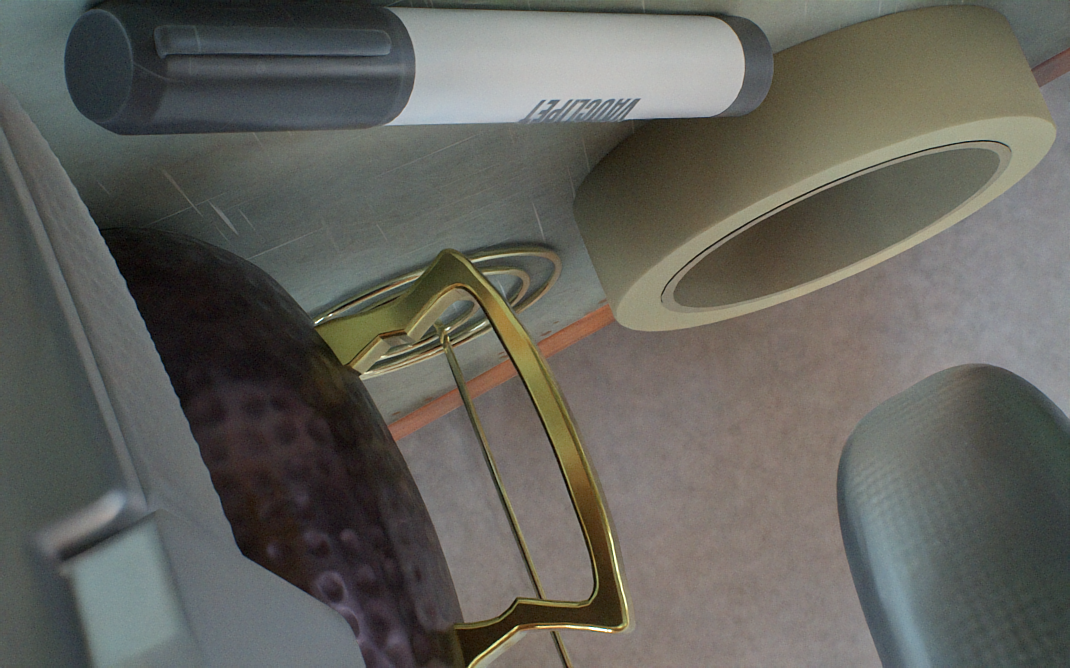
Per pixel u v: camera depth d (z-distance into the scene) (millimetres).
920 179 498
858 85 428
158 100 299
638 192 443
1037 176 565
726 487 608
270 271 438
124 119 300
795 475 598
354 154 396
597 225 458
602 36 364
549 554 636
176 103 301
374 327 380
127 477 78
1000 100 438
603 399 628
